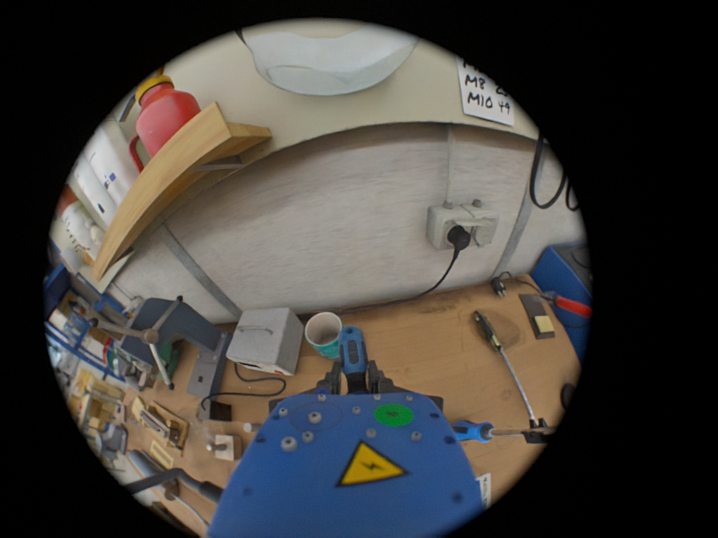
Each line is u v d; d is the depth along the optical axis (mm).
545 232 201
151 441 299
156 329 268
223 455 250
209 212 277
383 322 406
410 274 385
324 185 245
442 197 232
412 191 236
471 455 148
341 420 68
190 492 187
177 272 407
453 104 89
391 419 62
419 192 235
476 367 252
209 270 400
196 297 498
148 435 315
